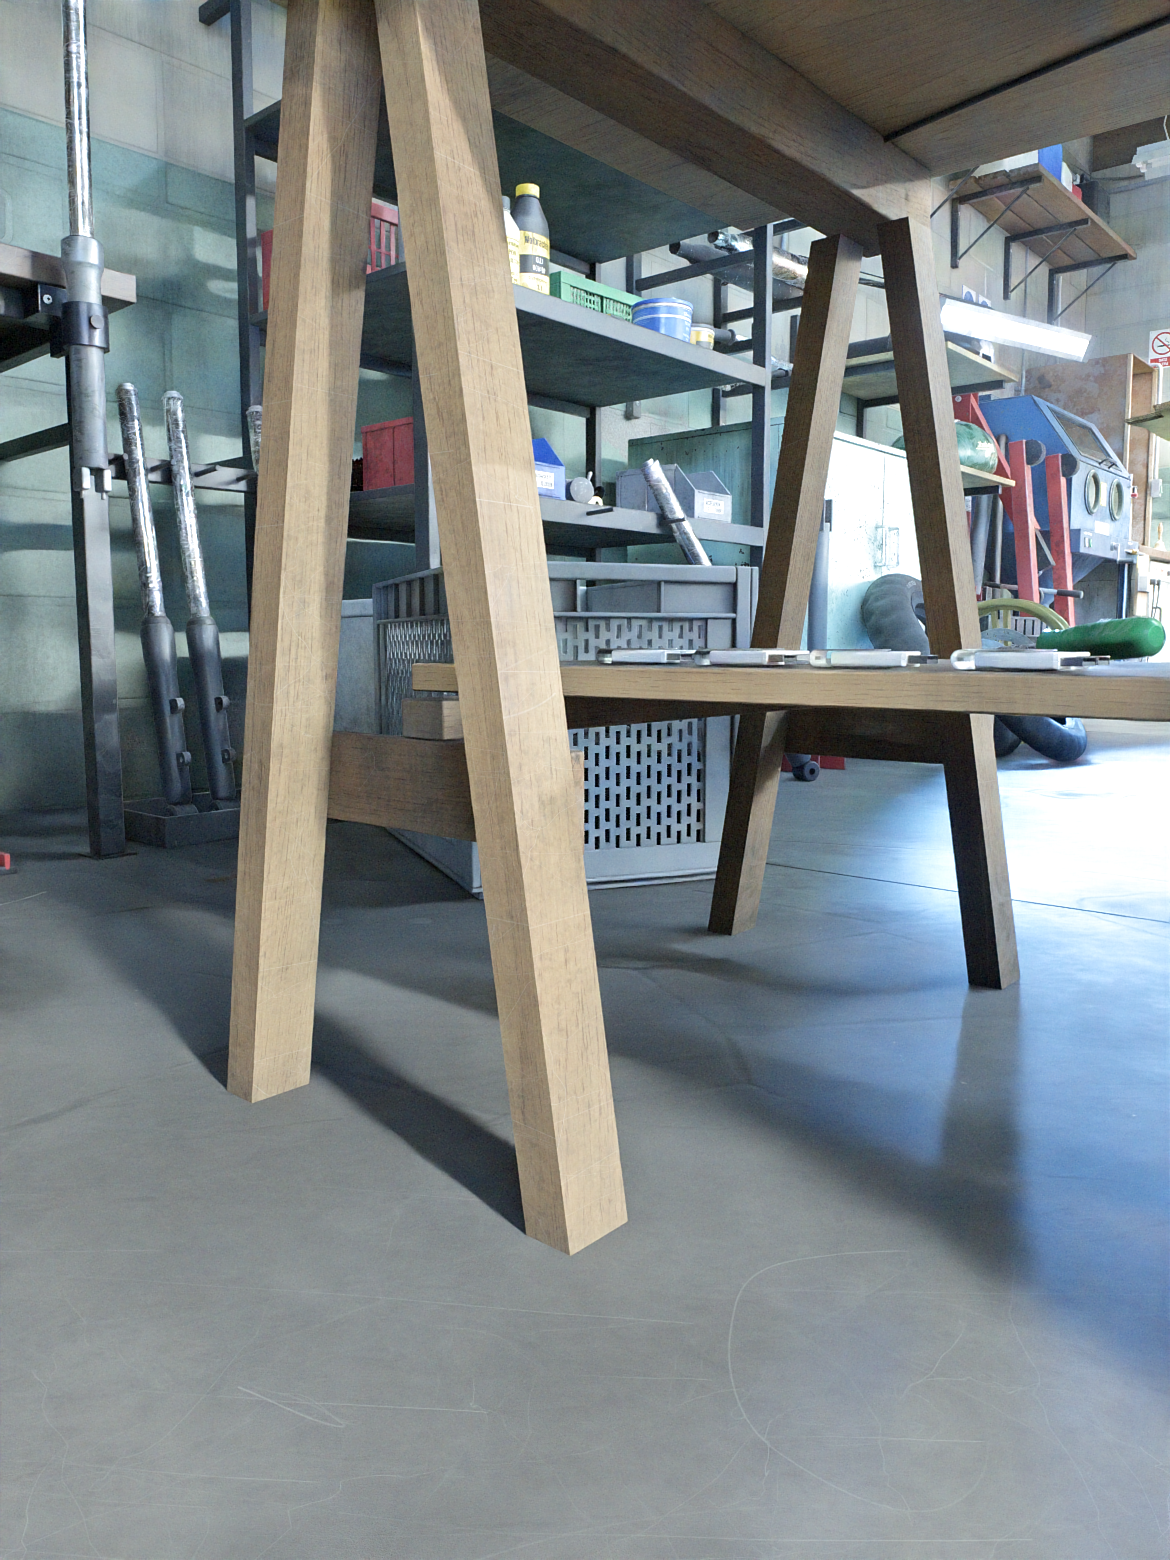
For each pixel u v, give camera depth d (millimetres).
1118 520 5185
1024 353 5629
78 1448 441
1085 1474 426
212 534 2394
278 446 689
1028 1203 637
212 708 1917
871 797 2328
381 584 1817
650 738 1462
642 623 1440
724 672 636
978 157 1056
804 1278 563
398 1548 392
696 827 1502
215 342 2362
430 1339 514
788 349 4044
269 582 709
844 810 2148
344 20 641
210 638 1919
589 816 1443
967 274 5149
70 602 2177
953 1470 429
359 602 2139
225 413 2395
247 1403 469
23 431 2083
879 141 1005
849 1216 625
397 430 2055
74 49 1446
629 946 1188
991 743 1062
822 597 2787
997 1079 821
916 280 1024
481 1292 552
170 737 1855
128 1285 556
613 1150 617
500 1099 789
